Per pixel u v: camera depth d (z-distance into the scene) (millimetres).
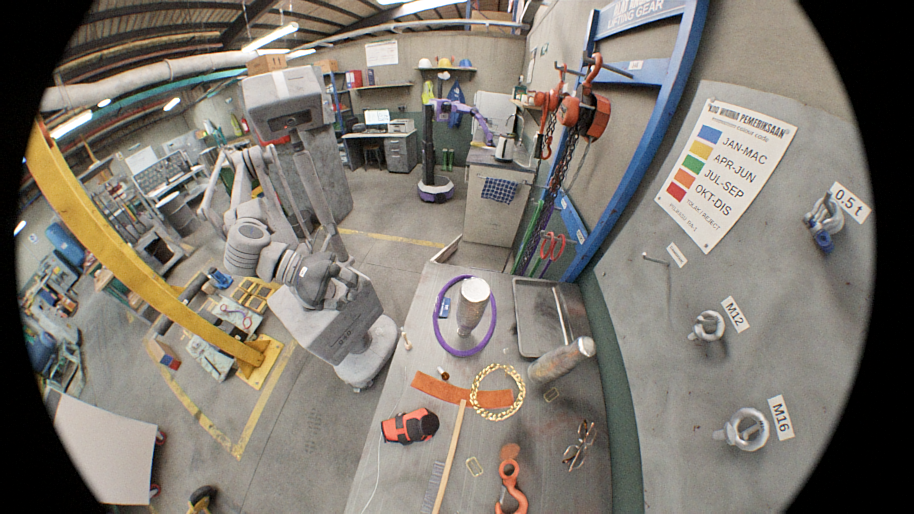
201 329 681
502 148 1510
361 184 3202
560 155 991
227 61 1973
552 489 274
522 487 288
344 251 782
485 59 2406
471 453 354
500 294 701
